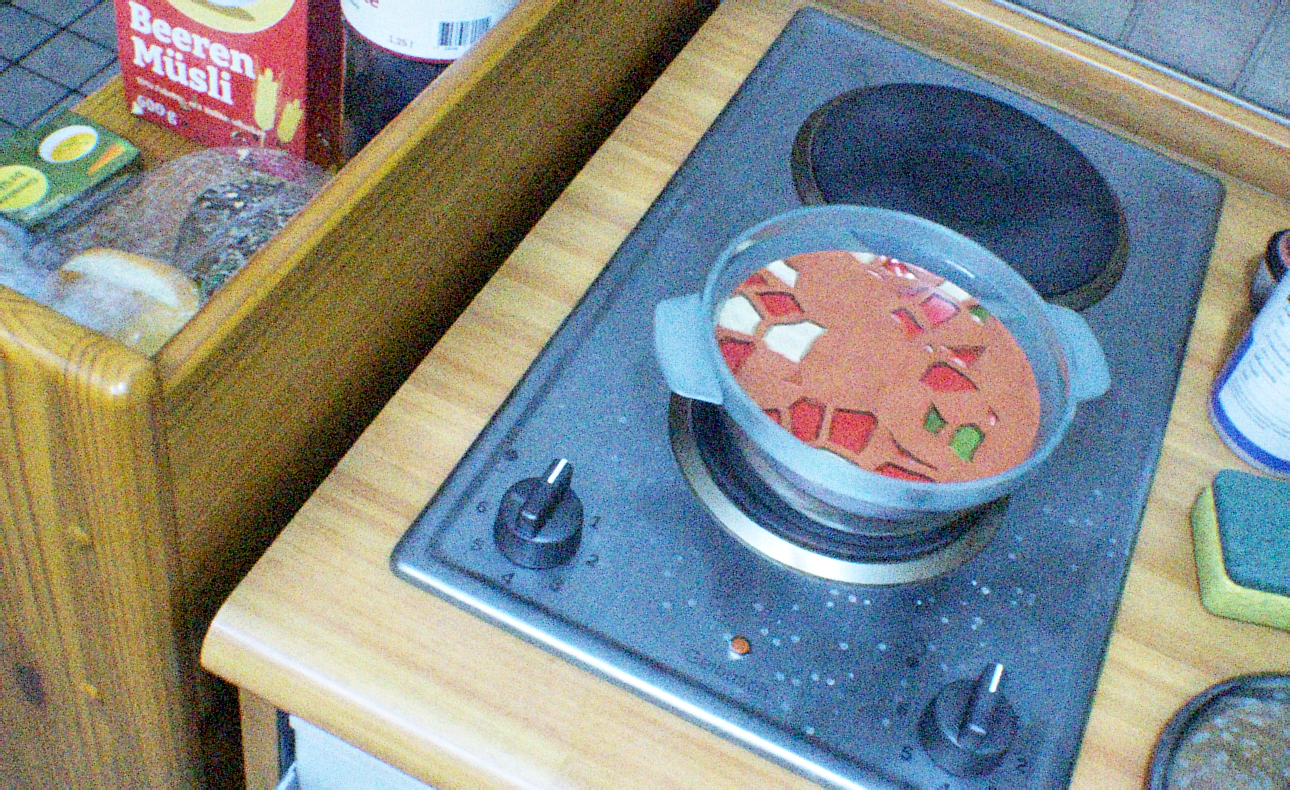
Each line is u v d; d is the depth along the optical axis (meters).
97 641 0.582
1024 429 0.637
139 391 0.464
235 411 0.537
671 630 0.600
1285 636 0.663
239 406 0.539
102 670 0.598
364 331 0.625
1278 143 0.875
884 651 0.612
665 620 0.603
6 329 0.466
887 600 0.631
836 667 0.603
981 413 0.638
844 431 0.616
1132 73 0.890
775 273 0.673
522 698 0.570
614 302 0.720
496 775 0.551
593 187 0.780
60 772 0.703
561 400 0.672
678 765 0.563
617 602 0.604
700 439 0.659
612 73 0.807
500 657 0.581
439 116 0.604
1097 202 0.835
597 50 0.763
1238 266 0.843
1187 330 0.786
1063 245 0.802
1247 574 0.641
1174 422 0.744
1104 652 0.631
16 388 0.478
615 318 0.713
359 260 0.587
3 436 0.503
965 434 0.628
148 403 0.470
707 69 0.871
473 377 0.676
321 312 0.573
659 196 0.777
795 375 0.632
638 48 0.834
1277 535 0.660
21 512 0.536
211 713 0.666
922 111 0.862
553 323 0.708
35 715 0.667
